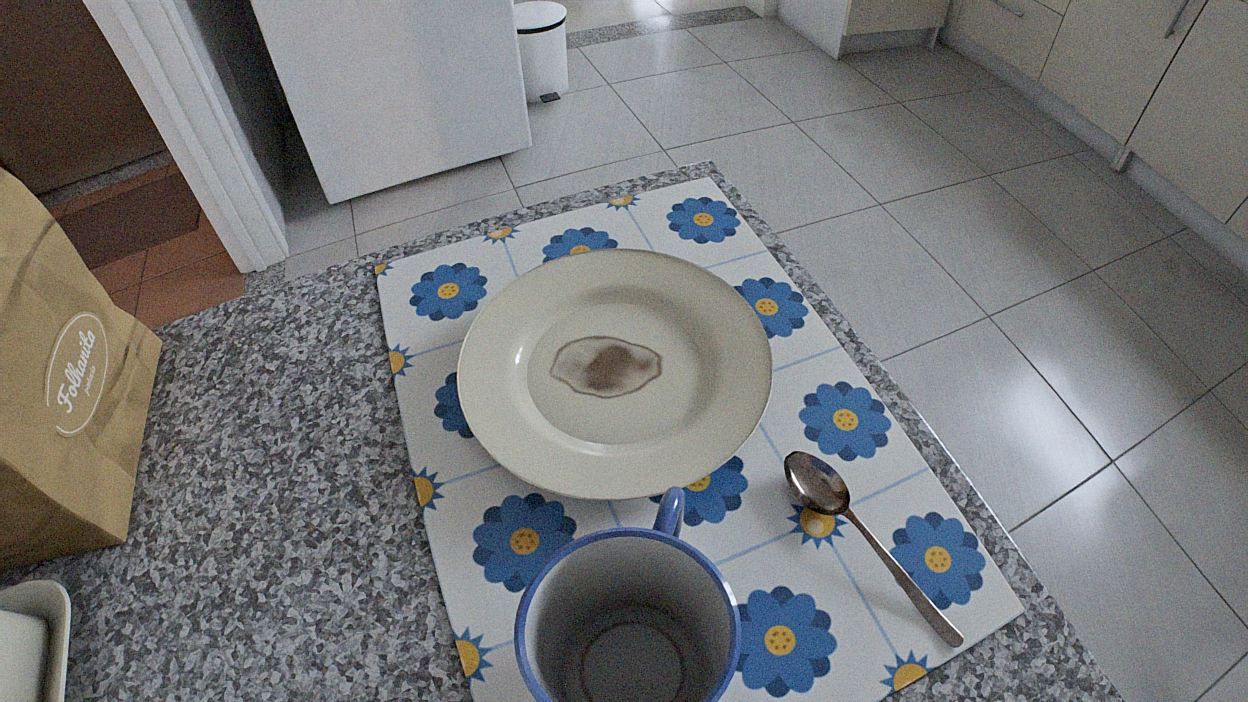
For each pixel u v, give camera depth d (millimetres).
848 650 292
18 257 277
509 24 1471
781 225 1633
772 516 339
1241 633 938
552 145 1860
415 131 1584
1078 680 275
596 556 244
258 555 318
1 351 256
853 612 304
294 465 356
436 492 346
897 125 1972
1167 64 1546
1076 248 1613
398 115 1528
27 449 260
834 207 1685
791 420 378
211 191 1307
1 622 249
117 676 268
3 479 252
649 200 507
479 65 1522
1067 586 1021
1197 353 1373
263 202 1436
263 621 295
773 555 325
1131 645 941
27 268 282
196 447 360
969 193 1751
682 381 386
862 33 2178
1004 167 1847
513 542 328
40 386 276
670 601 283
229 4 1494
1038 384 1315
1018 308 1461
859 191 1734
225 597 301
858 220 1653
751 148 1856
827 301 442
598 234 480
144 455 355
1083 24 1755
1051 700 270
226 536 324
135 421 359
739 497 346
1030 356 1365
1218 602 977
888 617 302
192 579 306
